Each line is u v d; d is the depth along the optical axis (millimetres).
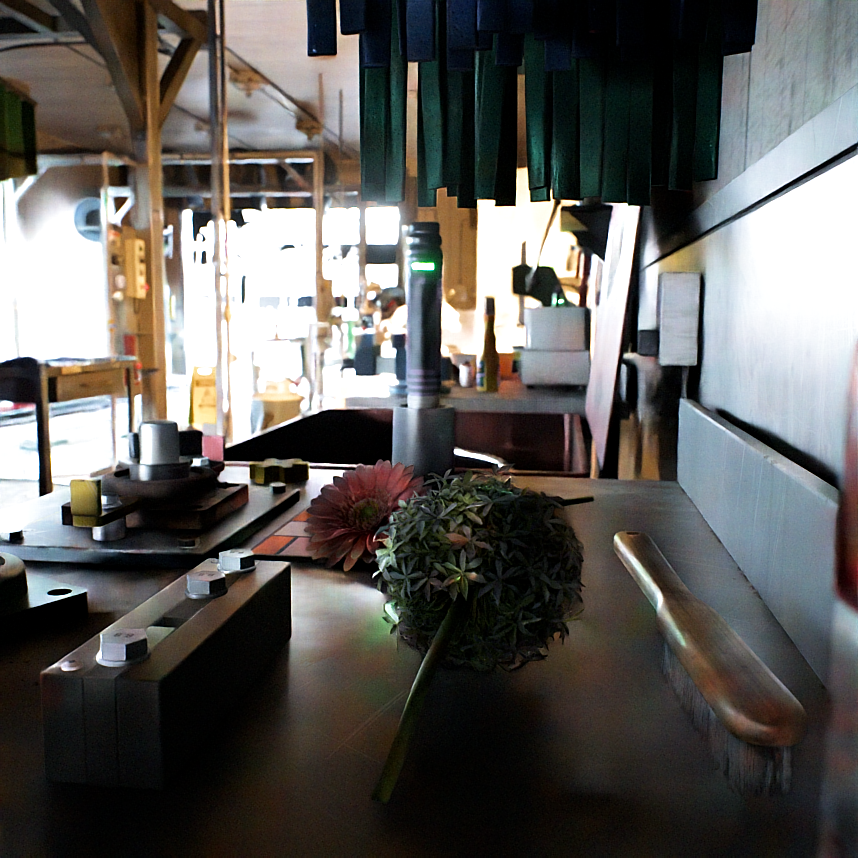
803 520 480
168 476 733
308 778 348
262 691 428
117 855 298
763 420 734
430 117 531
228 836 309
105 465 6456
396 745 343
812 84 615
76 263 14001
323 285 10174
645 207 1825
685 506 854
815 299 594
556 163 523
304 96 10650
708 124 510
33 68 9520
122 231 5713
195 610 411
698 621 423
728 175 918
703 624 419
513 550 418
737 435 674
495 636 413
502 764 360
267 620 455
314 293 9889
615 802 332
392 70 535
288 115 11681
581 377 2182
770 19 747
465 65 429
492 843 306
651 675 451
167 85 6140
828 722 157
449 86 530
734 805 331
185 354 15696
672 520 795
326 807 328
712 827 317
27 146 6655
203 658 373
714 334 976
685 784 346
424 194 556
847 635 148
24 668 453
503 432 1883
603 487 946
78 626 515
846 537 148
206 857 297
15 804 328
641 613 545
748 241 811
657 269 1568
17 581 512
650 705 416
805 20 637
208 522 702
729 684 351
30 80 10013
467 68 429
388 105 538
